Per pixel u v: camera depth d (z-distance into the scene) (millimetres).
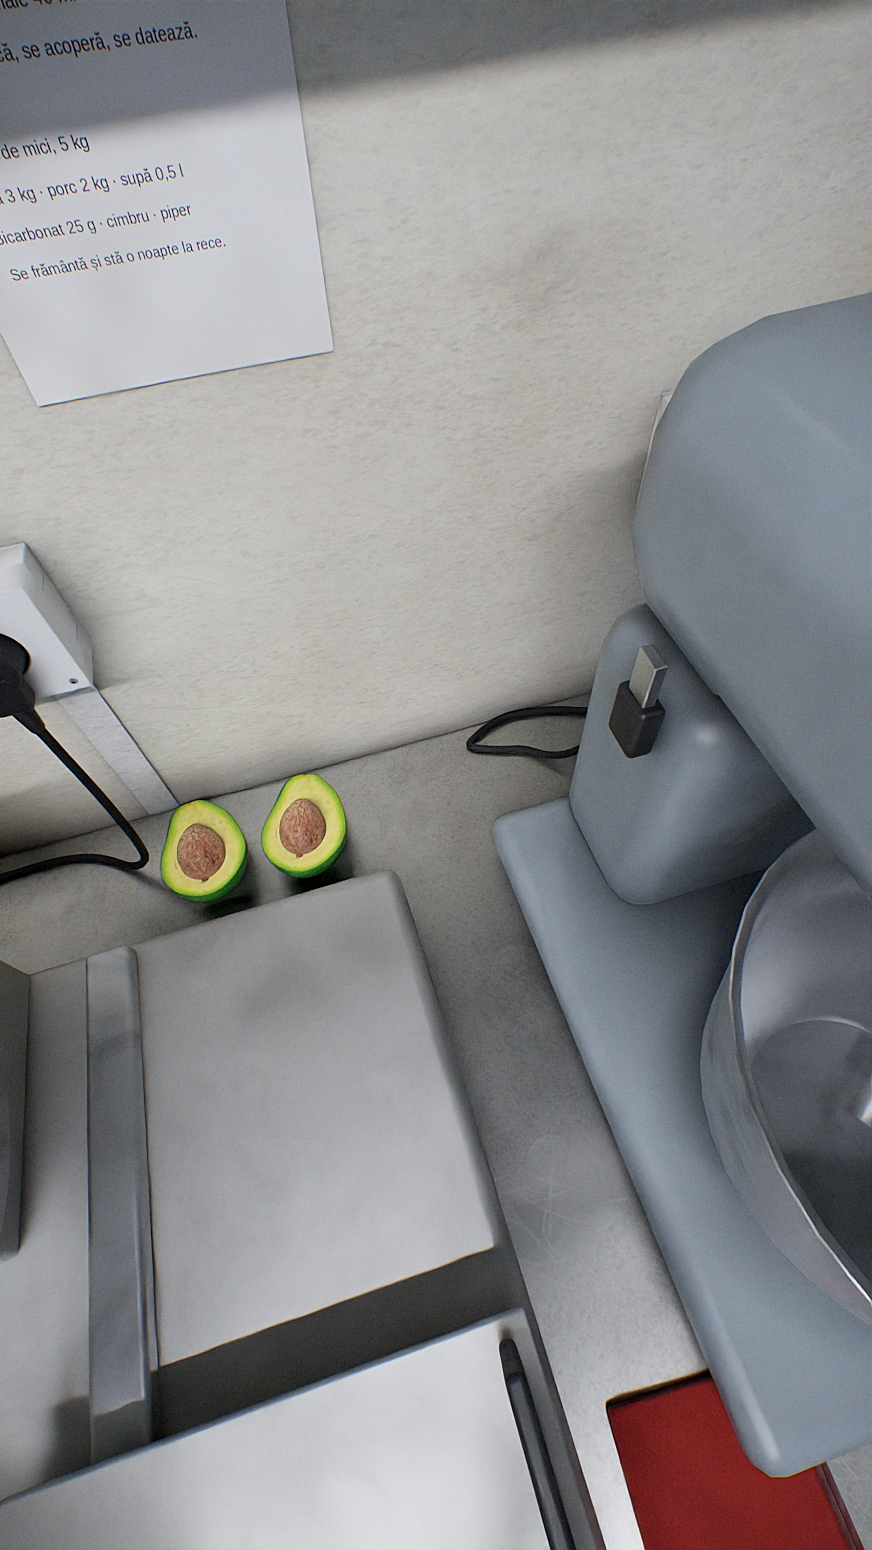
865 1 294
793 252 372
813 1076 398
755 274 376
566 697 651
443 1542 271
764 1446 323
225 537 412
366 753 631
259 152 277
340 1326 345
